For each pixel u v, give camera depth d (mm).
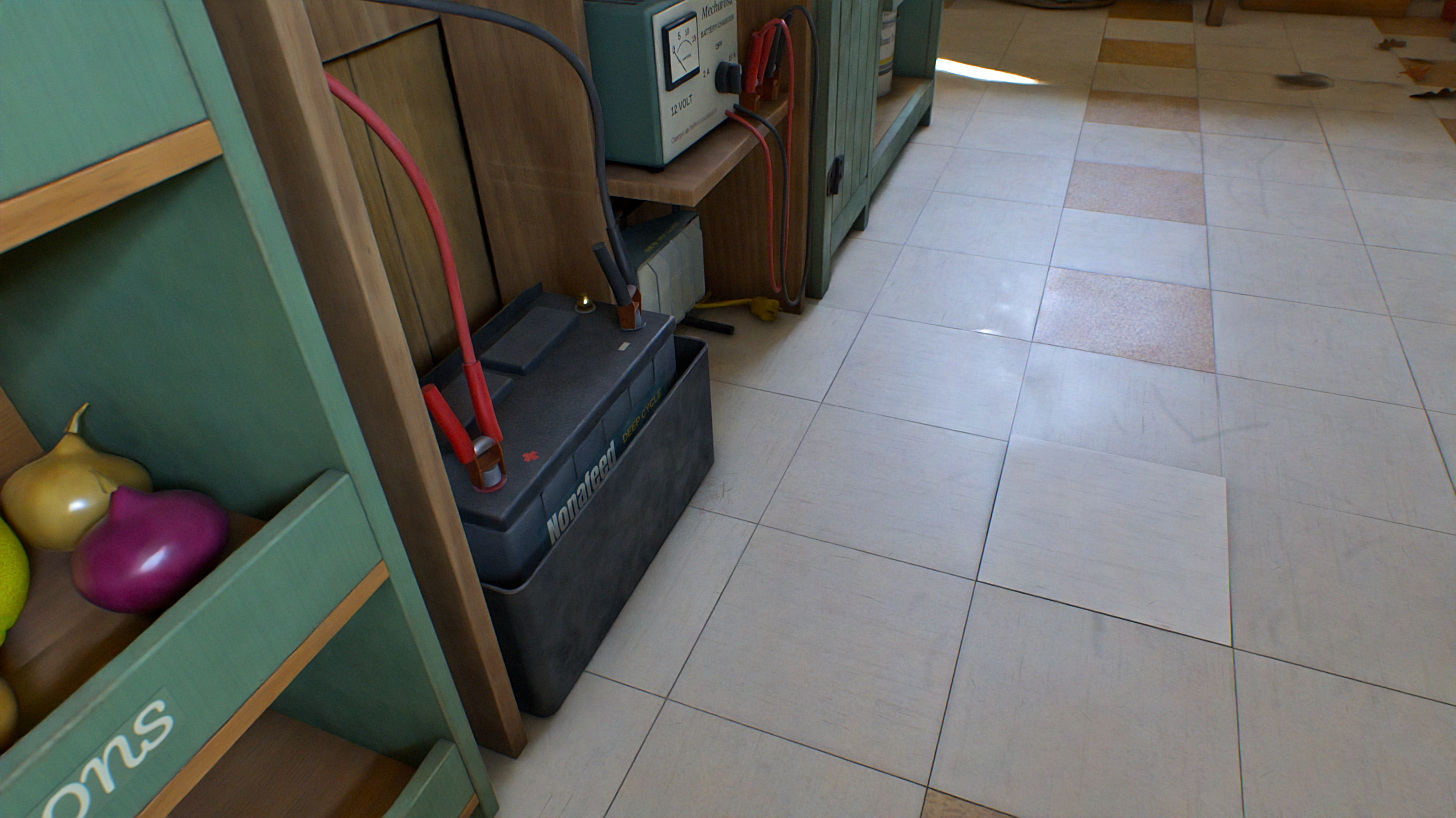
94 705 348
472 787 640
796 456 1015
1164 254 1378
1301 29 2369
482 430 658
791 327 1239
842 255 1409
